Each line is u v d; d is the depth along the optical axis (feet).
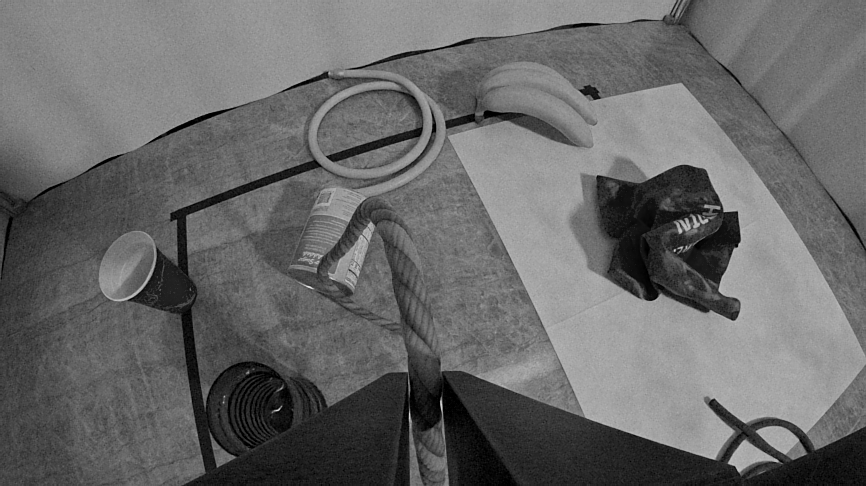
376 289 1.404
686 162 1.691
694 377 1.232
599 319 1.346
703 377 1.230
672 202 1.341
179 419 1.165
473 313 1.365
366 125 1.761
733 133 1.810
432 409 0.351
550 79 1.517
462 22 1.950
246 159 1.682
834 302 1.339
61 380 1.187
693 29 2.242
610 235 1.503
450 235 1.503
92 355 1.248
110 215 1.554
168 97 1.632
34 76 1.139
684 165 1.382
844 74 1.333
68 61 1.168
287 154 1.689
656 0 2.153
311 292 1.397
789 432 1.098
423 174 1.632
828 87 1.451
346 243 0.759
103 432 1.113
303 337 1.320
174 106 1.694
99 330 1.298
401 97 1.846
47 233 1.510
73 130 1.468
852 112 1.362
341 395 1.232
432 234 1.505
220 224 1.526
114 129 1.573
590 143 1.618
